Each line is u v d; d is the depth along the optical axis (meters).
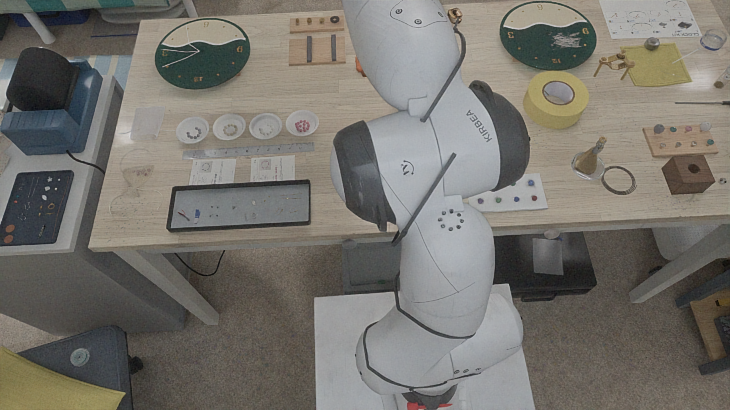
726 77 1.193
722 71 1.255
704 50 1.289
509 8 1.379
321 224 1.080
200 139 1.169
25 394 1.159
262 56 1.316
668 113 1.197
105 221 1.096
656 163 1.132
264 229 1.077
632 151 1.149
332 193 1.115
